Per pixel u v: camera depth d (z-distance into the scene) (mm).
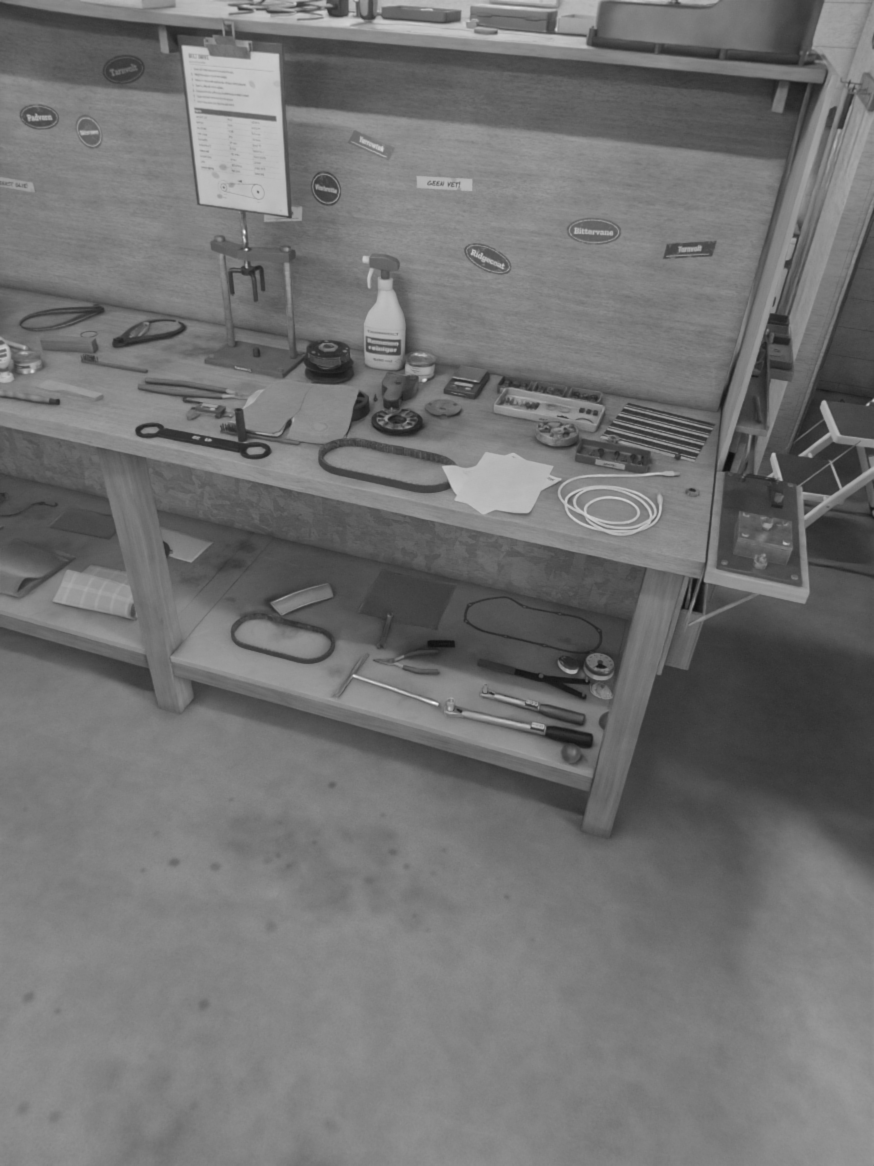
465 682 2114
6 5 1884
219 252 1890
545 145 1711
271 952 1747
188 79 1627
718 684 2474
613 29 1424
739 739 2303
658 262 1777
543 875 1929
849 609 2802
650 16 1392
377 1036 1623
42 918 1775
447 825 2023
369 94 1756
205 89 1628
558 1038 1639
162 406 1803
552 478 1642
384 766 2156
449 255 1904
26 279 2305
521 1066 1593
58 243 2204
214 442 1674
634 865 1964
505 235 1840
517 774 2160
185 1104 1507
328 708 2062
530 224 1811
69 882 1847
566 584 2349
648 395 1954
